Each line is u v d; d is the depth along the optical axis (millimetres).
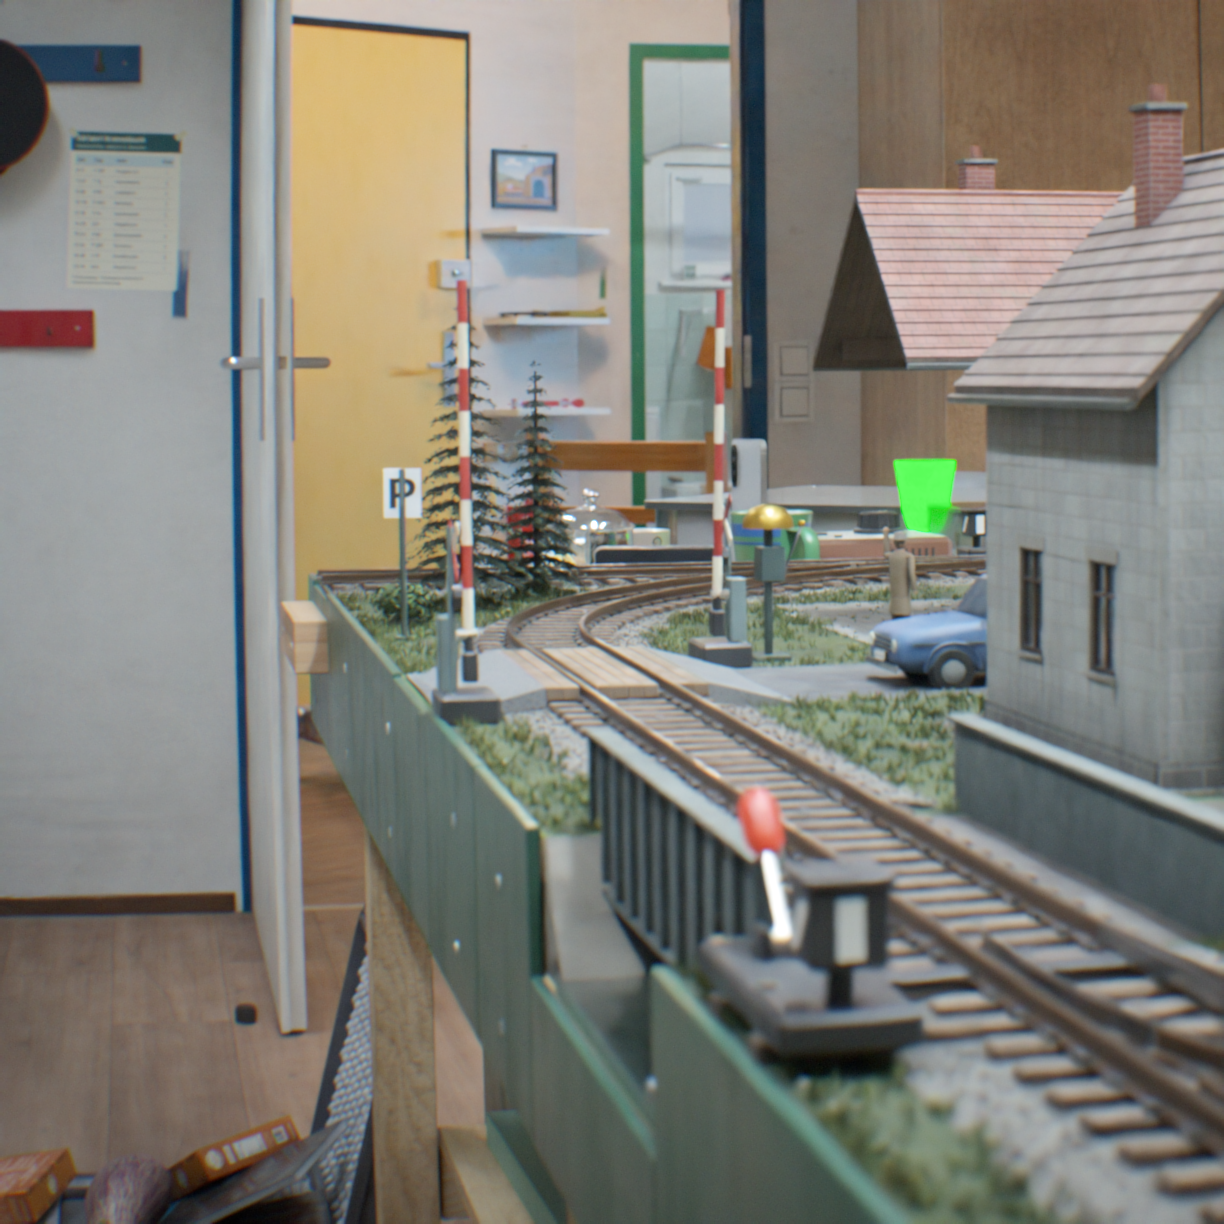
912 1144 618
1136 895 909
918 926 818
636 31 8244
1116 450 1194
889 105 5060
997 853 1007
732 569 2297
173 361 4955
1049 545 1282
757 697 1455
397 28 7705
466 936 1256
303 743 7283
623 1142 849
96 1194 2734
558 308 8135
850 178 5276
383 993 2305
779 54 5245
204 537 4964
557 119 8142
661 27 8263
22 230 4890
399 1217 2304
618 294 8218
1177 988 742
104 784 4909
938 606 2055
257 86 4312
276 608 4009
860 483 5271
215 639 4965
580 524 2665
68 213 4912
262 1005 4205
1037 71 4767
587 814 1098
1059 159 4774
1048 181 4768
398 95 7685
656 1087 792
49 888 4879
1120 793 925
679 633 1853
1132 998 743
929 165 4810
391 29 7689
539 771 1222
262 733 4327
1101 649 1386
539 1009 1026
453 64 7829
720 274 11315
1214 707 1150
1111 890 930
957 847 937
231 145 4983
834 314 1968
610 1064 905
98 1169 3268
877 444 5153
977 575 2320
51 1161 2847
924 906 869
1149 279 1246
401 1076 2307
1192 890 860
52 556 4894
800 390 5235
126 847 4917
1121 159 4803
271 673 4005
